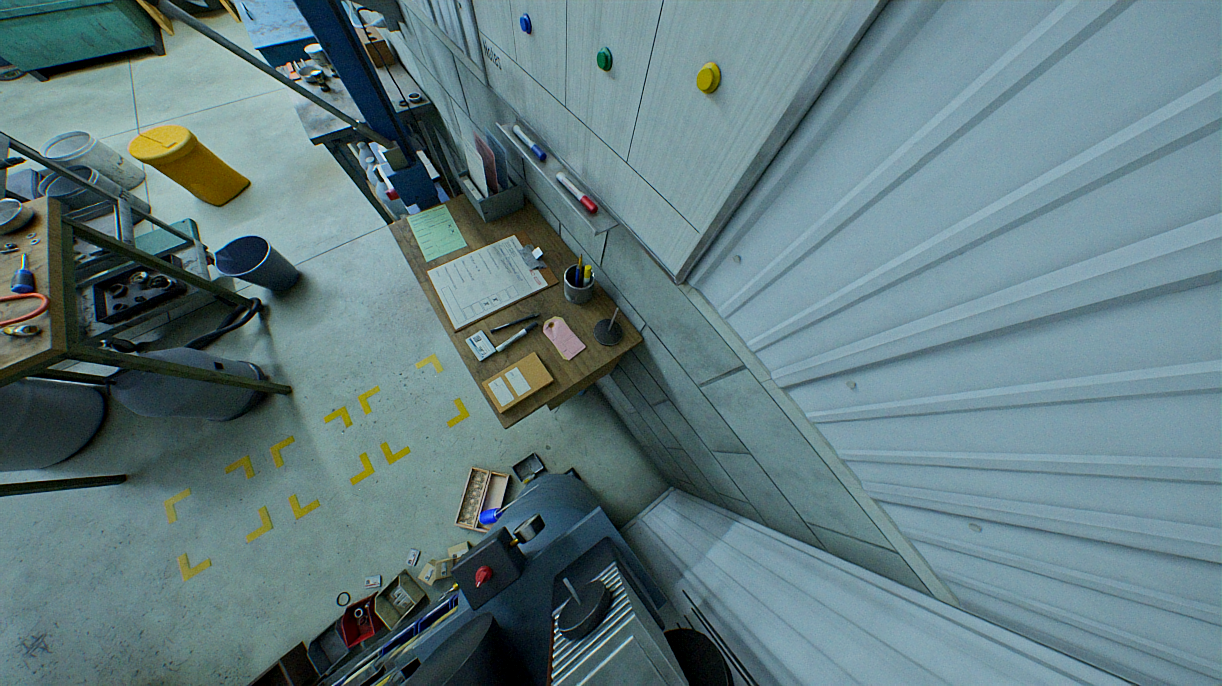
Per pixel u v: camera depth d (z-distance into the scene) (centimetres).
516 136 59.8
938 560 34.9
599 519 56.4
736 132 26.9
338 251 178.8
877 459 35.3
